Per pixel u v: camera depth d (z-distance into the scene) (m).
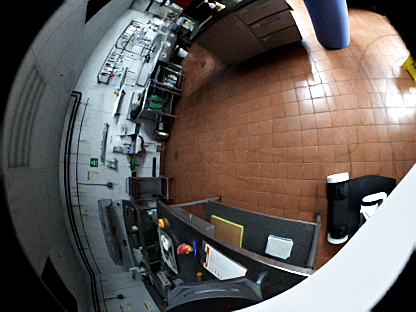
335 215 0.648
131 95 2.544
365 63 0.468
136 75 2.563
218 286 0.061
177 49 3.400
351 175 0.705
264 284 0.346
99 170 2.032
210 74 2.181
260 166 1.391
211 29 0.930
